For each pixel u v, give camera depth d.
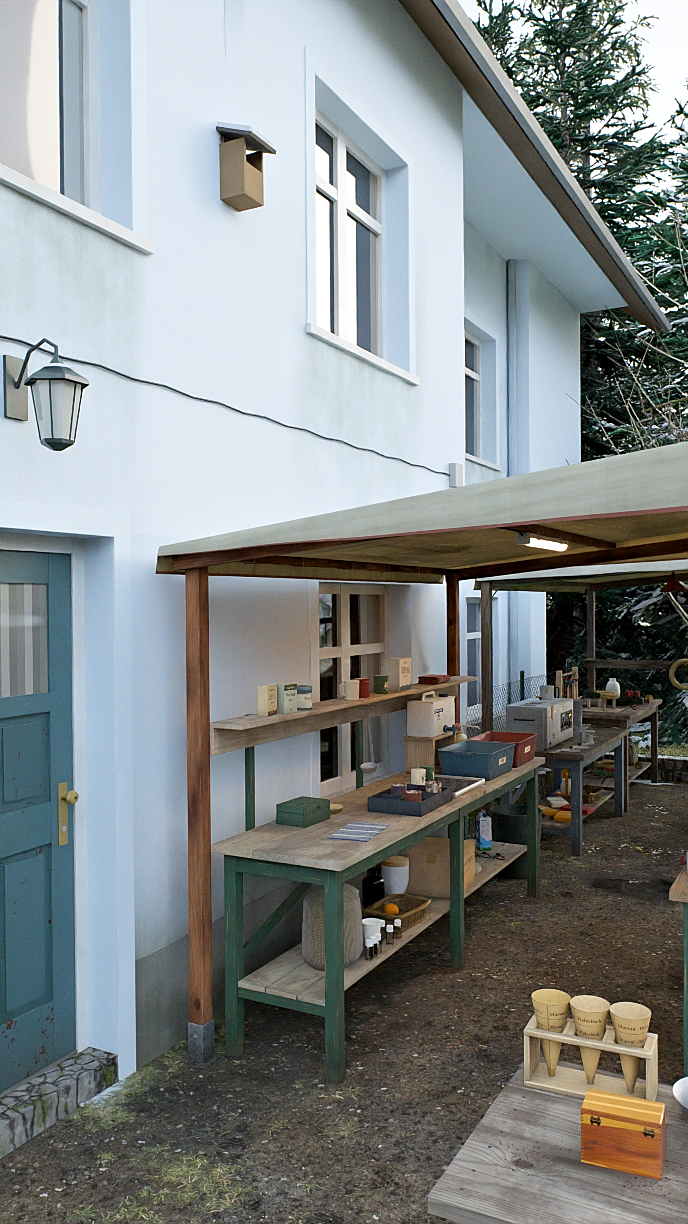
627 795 7.962
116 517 3.504
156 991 3.707
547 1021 2.056
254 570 4.216
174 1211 2.762
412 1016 4.054
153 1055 3.690
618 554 5.557
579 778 6.575
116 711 3.503
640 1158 1.739
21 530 3.171
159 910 3.730
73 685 3.520
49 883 3.435
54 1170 2.967
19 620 3.310
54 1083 3.311
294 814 3.982
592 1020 2.011
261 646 4.376
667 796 8.584
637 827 7.415
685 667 8.956
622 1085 2.042
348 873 3.566
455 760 5.026
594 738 7.315
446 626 6.372
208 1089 3.456
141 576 3.638
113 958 3.524
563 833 6.646
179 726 3.842
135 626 3.607
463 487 3.016
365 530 3.177
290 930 4.590
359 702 4.478
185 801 3.876
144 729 3.652
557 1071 2.105
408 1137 3.136
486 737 5.729
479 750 5.370
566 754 6.582
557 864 6.386
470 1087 3.456
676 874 6.131
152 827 3.693
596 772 8.483
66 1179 2.920
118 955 3.514
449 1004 4.172
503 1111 1.963
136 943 3.610
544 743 6.705
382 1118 3.253
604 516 2.795
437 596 6.234
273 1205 2.786
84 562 3.566
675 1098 1.905
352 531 3.198
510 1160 1.791
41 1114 3.187
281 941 4.515
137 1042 3.605
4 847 3.239
